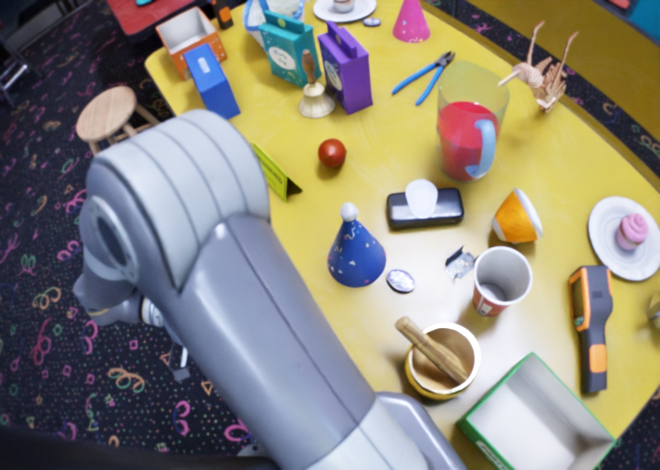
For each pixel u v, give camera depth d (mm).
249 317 240
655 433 1089
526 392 603
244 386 246
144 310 550
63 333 1567
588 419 498
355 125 899
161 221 211
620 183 756
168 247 215
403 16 976
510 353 640
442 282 713
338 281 735
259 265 247
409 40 1014
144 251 216
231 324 237
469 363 634
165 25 1074
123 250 226
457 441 587
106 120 1488
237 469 349
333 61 825
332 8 1137
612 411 560
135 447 1317
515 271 629
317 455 256
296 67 920
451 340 658
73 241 1789
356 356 673
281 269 260
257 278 244
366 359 669
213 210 234
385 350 672
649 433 1096
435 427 507
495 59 962
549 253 710
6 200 2020
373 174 833
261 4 882
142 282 237
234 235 240
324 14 1113
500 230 690
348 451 260
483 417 596
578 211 740
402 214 752
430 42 1013
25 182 2057
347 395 267
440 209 748
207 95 874
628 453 1083
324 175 846
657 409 1129
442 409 615
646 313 582
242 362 242
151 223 212
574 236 718
